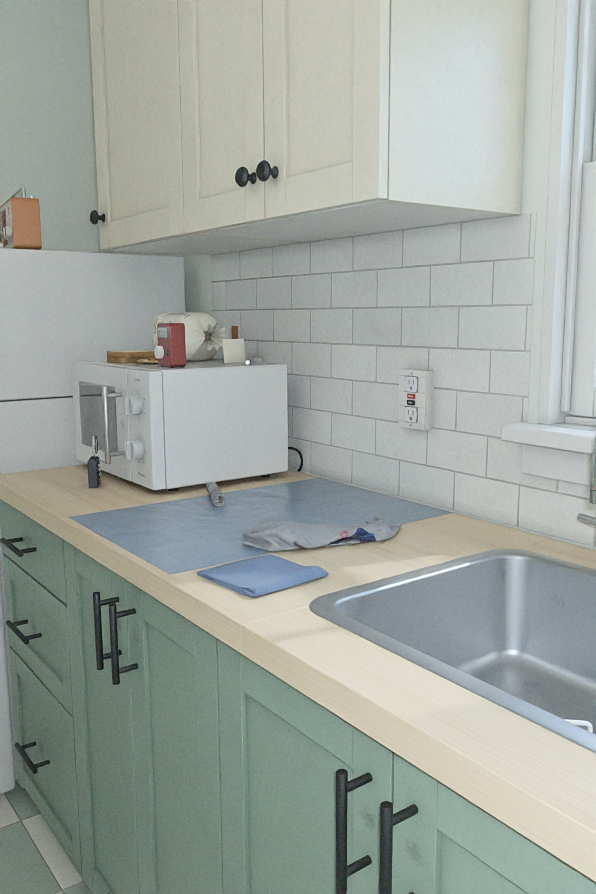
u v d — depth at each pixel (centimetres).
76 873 182.6
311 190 125.6
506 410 138.2
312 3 121.9
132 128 176.8
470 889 72.3
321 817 91.2
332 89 120.2
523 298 132.9
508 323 135.9
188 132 155.2
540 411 132.7
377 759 80.3
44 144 248.9
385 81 111.2
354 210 125.3
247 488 171.7
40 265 194.4
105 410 169.4
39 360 197.3
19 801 210.0
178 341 167.4
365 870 83.9
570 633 116.4
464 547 127.2
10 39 239.0
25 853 189.6
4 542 173.0
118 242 187.3
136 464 168.9
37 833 196.9
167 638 120.7
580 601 114.7
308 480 179.2
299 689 86.9
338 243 170.6
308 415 186.0
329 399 178.8
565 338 130.8
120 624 133.8
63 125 251.7
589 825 57.8
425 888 76.2
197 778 117.2
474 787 66.5
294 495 164.3
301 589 108.1
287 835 97.8
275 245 186.5
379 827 81.2
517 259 133.2
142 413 163.8
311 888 94.5
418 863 76.7
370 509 152.1
